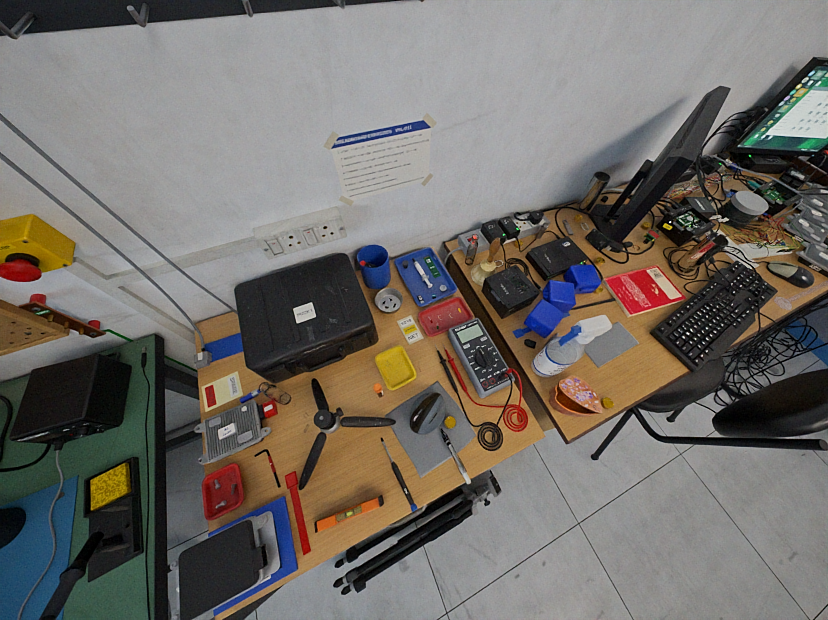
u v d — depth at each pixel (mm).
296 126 501
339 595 1048
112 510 503
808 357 1620
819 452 1371
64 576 432
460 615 1037
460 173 746
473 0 465
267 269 730
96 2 318
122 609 481
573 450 1325
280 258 719
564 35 573
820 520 1234
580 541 1159
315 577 1069
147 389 656
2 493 550
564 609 1058
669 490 1263
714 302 830
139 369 677
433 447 632
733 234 1010
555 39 571
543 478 1263
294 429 638
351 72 473
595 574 1111
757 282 875
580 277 816
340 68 462
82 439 600
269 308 650
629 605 1071
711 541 1179
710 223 941
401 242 865
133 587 494
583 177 996
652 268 902
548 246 904
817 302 1111
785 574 1138
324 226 661
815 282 921
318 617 1018
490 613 1043
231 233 610
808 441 624
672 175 647
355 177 627
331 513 566
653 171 747
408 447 630
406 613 1033
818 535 1207
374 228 773
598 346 771
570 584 1093
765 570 1141
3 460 576
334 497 579
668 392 1017
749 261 938
